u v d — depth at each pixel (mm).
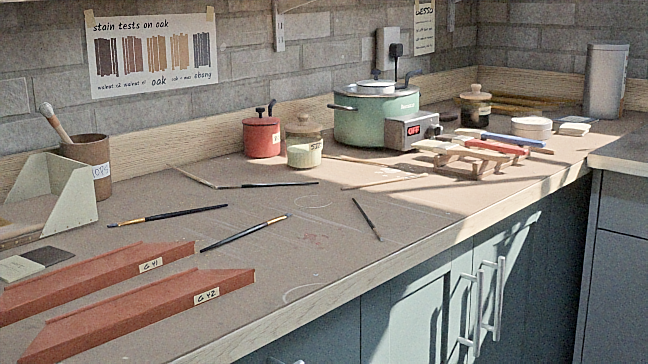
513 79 2120
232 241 980
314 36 1646
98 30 1225
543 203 1377
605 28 1907
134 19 1275
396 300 1033
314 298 822
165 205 1146
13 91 1133
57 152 1190
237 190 1221
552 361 1593
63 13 1172
